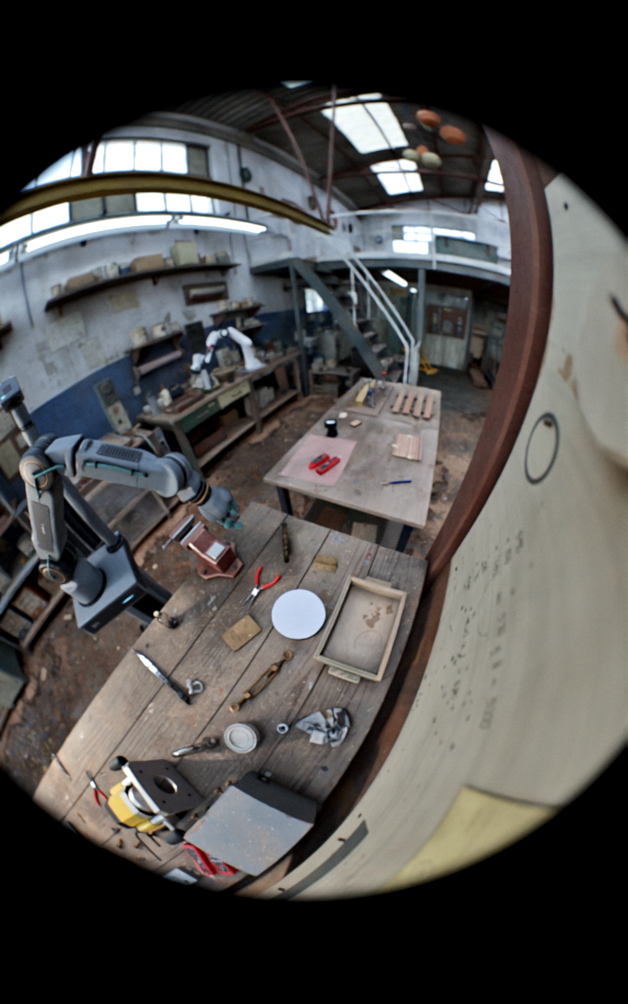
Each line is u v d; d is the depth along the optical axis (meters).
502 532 0.265
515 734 0.066
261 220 2.332
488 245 1.526
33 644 1.062
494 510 0.318
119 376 1.893
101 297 1.317
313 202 2.931
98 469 0.372
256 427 3.102
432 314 4.483
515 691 0.101
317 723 0.420
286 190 2.234
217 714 0.441
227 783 0.269
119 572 0.660
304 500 2.197
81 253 0.839
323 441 1.418
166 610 0.676
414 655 0.527
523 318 0.211
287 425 3.293
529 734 0.054
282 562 0.791
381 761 0.269
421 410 1.598
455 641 0.281
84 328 1.333
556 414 0.160
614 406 0.051
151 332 2.001
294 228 2.982
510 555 0.222
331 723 0.403
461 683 0.195
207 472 2.684
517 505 0.238
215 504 0.540
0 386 0.240
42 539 0.392
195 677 0.518
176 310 2.133
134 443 1.670
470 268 1.920
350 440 1.401
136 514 2.000
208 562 0.746
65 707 0.746
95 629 0.549
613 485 0.072
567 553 0.115
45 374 1.180
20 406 0.331
